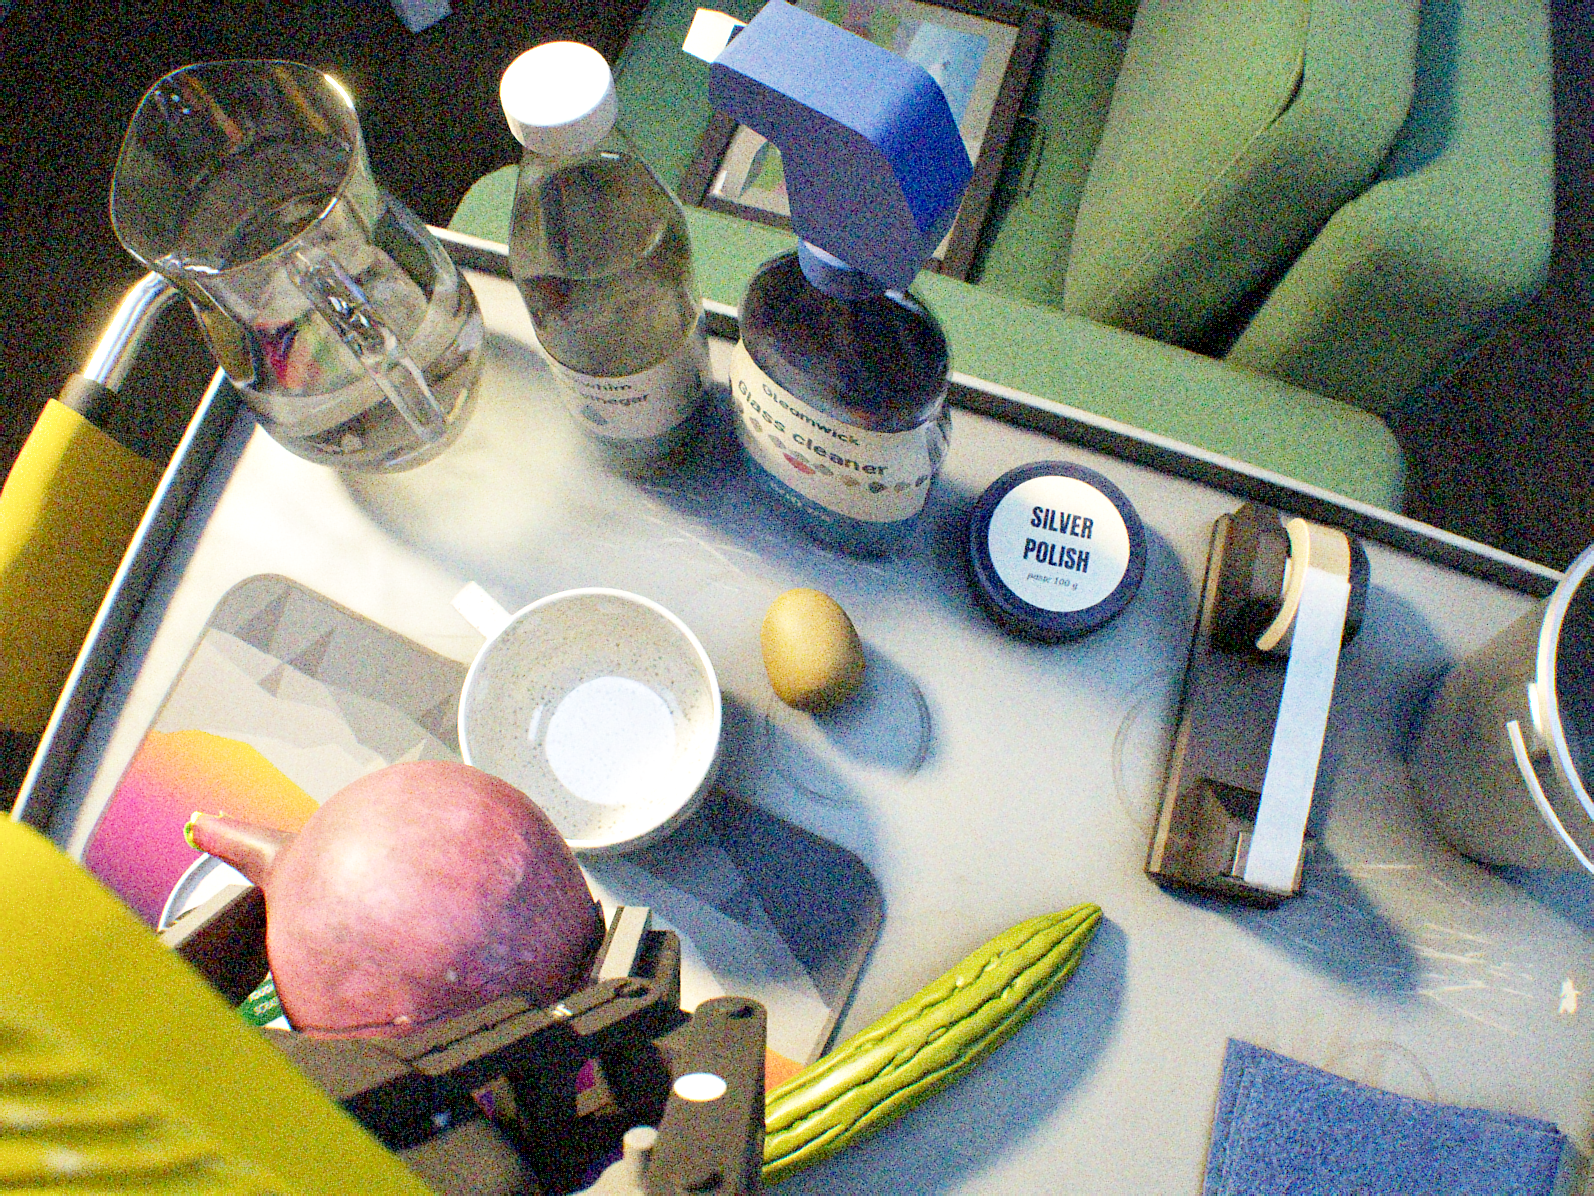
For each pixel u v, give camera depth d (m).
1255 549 0.444
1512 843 0.402
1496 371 1.487
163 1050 0.060
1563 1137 0.404
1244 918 0.453
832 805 0.470
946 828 0.466
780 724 0.480
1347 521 0.497
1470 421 1.463
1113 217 0.847
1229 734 0.461
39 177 1.610
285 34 1.683
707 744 0.455
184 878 0.285
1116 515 0.480
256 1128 0.061
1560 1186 0.413
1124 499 0.483
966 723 0.480
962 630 0.492
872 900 0.455
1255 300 0.817
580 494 0.512
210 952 0.208
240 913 0.222
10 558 0.479
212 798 0.467
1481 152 0.646
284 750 0.474
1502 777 0.385
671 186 1.073
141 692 0.484
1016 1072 0.436
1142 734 0.477
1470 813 0.420
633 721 0.466
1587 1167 0.414
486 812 0.225
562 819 0.448
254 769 0.471
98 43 1.695
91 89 1.663
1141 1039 0.439
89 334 1.517
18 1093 0.052
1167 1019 0.441
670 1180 0.136
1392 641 0.489
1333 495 0.487
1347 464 0.797
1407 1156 0.413
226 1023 0.066
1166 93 0.775
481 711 0.430
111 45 1.692
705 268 0.846
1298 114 0.624
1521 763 0.347
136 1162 0.053
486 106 1.626
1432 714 0.450
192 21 1.701
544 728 0.465
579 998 0.186
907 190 0.272
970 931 0.453
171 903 0.283
